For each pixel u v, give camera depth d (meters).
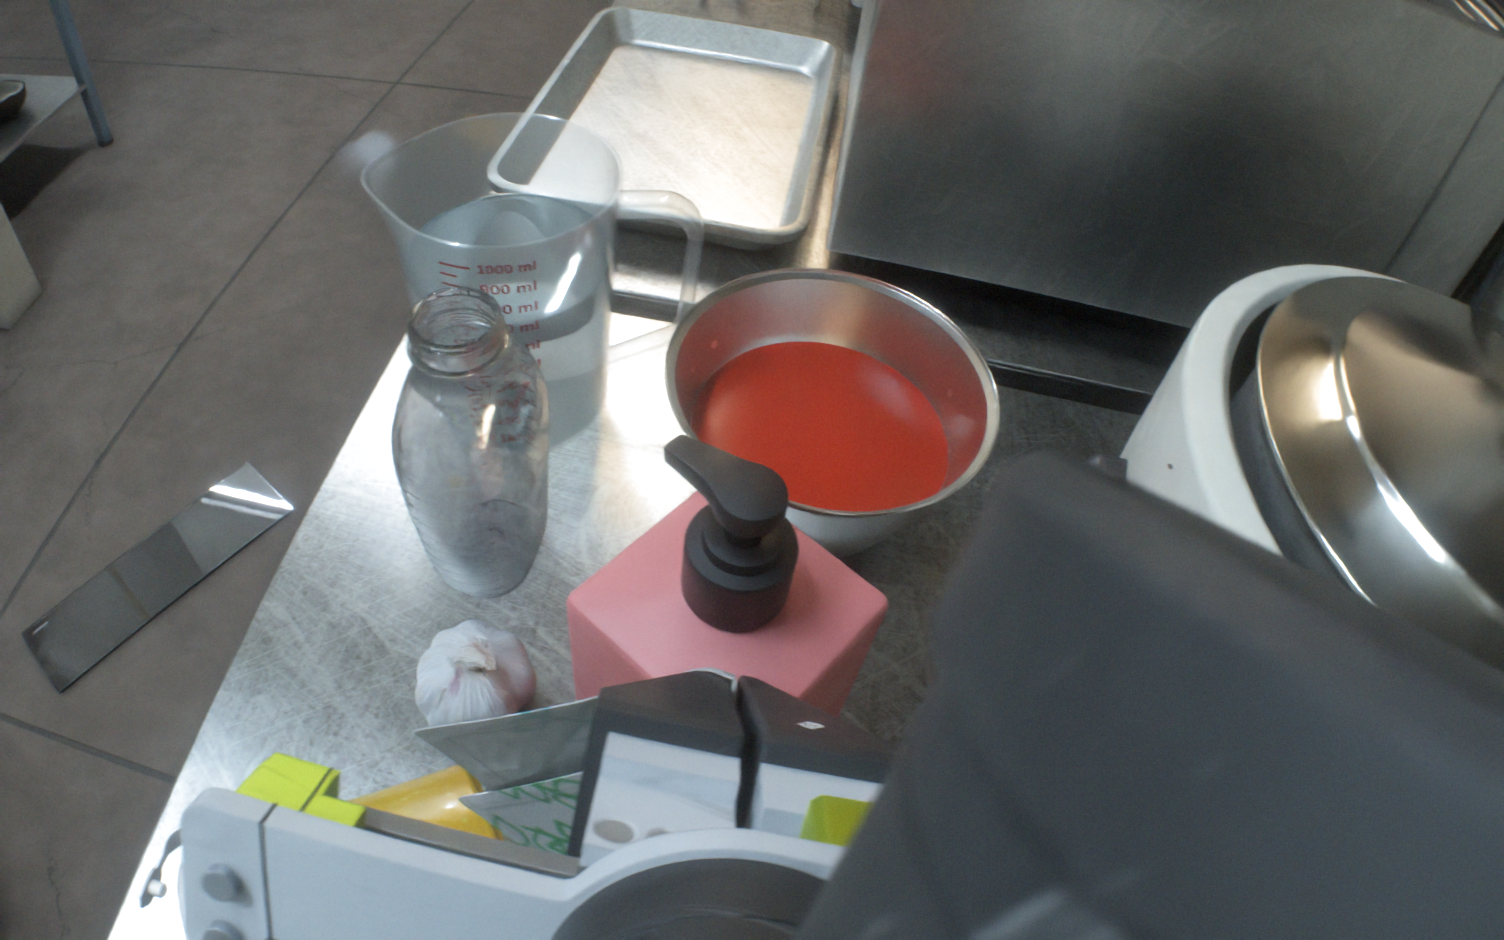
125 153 2.026
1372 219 0.493
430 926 0.120
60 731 1.130
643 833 0.133
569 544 0.455
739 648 0.281
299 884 0.119
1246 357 0.388
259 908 0.120
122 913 0.315
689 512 0.317
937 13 0.462
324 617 0.415
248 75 2.292
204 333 1.651
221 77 2.281
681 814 0.140
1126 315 0.617
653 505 0.476
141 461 1.446
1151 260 0.551
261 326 1.676
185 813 0.117
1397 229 0.493
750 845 0.118
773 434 0.461
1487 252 0.551
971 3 0.454
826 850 0.121
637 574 0.297
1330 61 0.430
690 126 0.713
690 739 0.153
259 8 2.571
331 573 0.430
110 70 2.296
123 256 1.778
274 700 0.385
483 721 0.226
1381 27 0.408
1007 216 0.548
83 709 1.157
